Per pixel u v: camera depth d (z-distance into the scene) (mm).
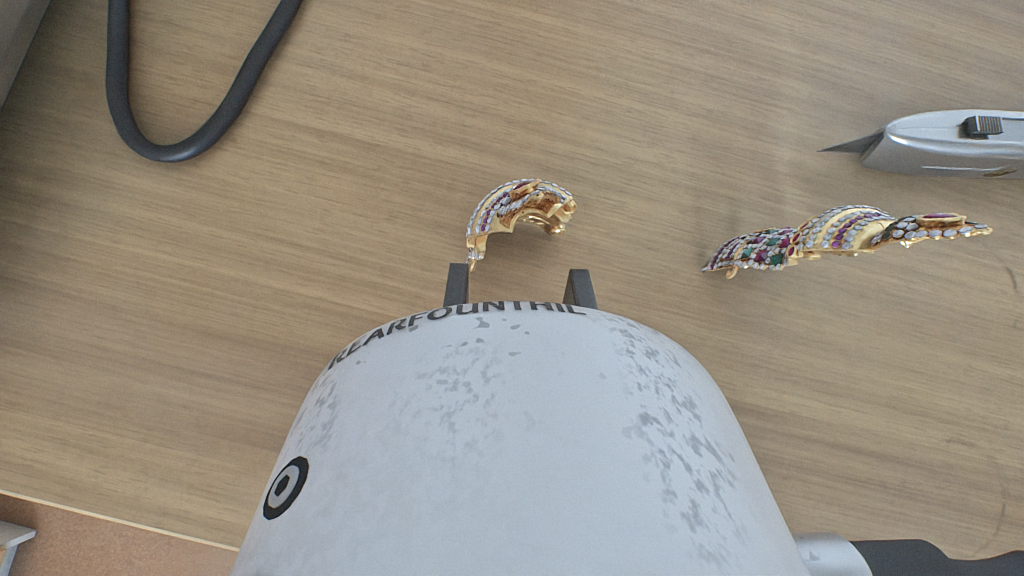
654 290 173
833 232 116
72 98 167
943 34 198
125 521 150
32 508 899
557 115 180
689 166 181
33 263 159
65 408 153
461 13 183
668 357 59
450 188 173
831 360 175
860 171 186
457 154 175
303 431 53
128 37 169
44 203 162
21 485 149
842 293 179
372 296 166
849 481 169
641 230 176
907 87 193
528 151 177
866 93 191
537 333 55
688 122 184
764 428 169
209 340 160
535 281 171
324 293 165
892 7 198
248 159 169
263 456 156
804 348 174
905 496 170
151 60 171
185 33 174
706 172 181
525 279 170
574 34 185
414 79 178
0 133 164
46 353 155
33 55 168
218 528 152
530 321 57
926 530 168
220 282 162
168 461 153
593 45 185
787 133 186
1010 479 173
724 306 174
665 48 187
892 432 173
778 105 188
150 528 151
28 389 153
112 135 167
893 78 193
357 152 172
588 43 185
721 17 191
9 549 871
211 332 160
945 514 170
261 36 168
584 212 175
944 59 197
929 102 193
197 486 153
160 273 161
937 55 197
